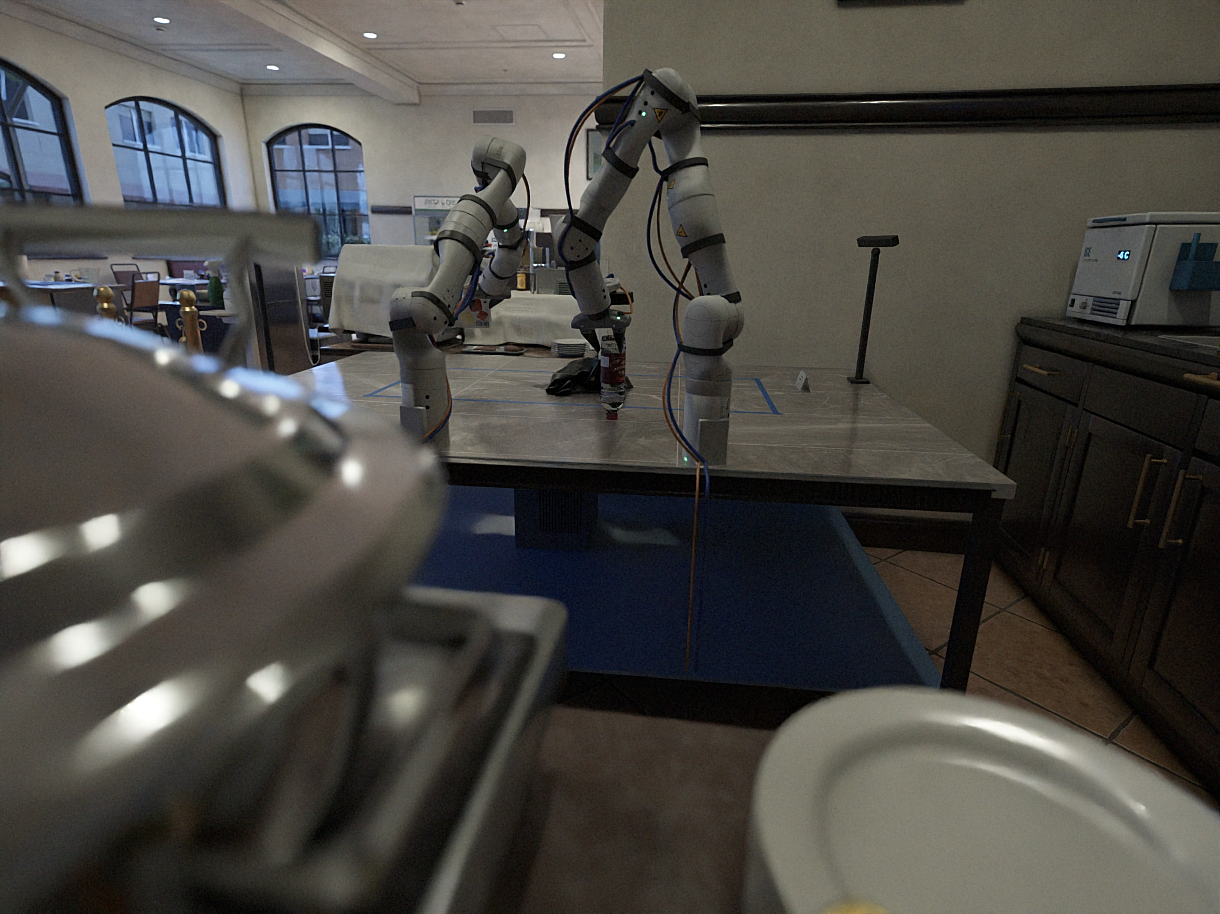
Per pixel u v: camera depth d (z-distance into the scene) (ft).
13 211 1.172
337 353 9.465
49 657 0.415
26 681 0.398
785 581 6.381
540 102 28.629
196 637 0.456
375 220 31.134
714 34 7.537
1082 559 6.411
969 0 7.120
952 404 8.337
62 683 0.401
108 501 0.505
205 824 0.501
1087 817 1.132
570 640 5.343
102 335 0.756
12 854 0.320
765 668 5.040
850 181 7.771
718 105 7.671
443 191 30.300
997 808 1.144
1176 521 5.203
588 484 4.298
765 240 8.088
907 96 7.402
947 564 8.517
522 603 1.498
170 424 0.632
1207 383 4.667
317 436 0.784
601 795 1.477
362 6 19.802
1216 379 4.804
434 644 0.747
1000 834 1.093
